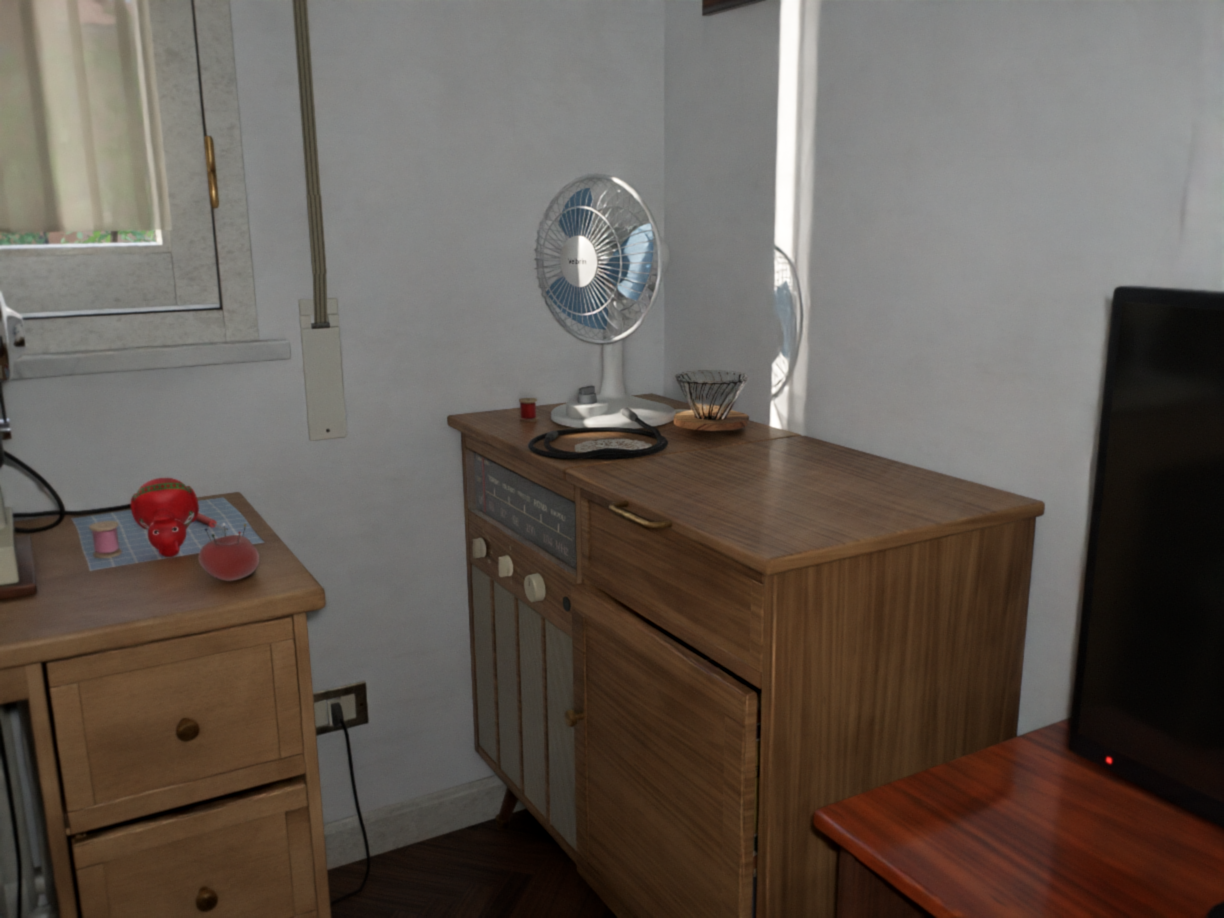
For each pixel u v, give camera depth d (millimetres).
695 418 1675
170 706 1071
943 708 1268
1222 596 836
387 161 1702
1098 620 938
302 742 1146
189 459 1642
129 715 1053
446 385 1829
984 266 1344
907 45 1410
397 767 1929
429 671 1922
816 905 1224
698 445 1580
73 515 1386
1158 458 869
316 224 1640
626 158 1914
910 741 1250
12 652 977
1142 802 992
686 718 1251
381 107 1681
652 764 1339
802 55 1592
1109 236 1187
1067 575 1292
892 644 1201
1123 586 912
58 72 1436
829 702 1169
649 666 1314
